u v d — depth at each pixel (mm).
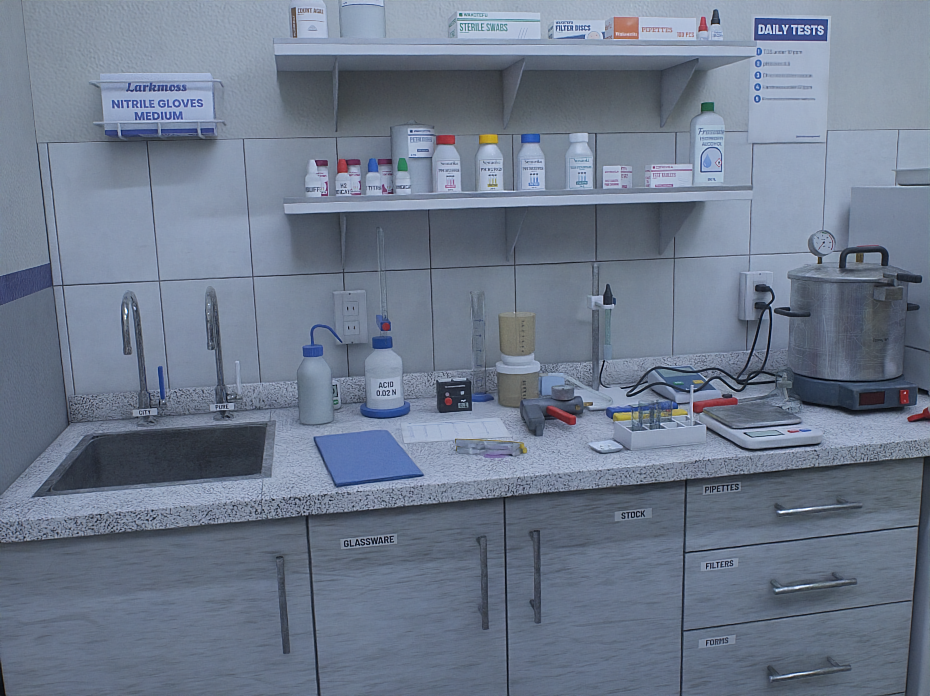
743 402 1882
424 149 1826
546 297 2065
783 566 1624
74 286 1858
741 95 2069
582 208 2043
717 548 1599
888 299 1731
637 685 1608
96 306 1874
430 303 2014
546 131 1995
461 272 2015
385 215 1959
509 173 1996
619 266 2086
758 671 1655
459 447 1604
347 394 1995
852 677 1700
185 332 1919
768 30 2051
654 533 1559
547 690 1574
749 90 2071
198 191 1873
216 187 1878
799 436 1567
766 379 2126
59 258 1844
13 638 1373
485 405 1947
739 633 1631
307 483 1454
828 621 1666
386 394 1859
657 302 2121
